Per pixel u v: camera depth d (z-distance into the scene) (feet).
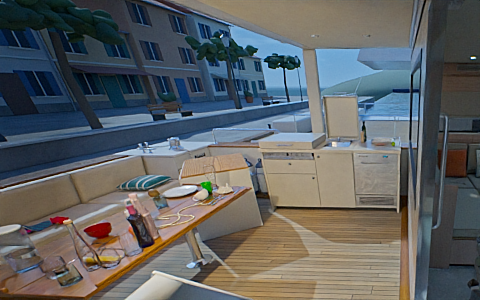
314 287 7.132
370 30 7.068
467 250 7.555
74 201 8.502
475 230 7.368
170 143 11.338
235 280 7.379
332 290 7.030
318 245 9.012
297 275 7.582
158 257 8.355
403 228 10.109
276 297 6.791
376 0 4.597
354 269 7.838
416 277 4.257
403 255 8.495
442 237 7.398
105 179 9.332
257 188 12.761
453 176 11.427
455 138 11.868
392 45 9.644
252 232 9.797
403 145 12.439
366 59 16.782
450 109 11.302
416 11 5.448
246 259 8.273
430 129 3.243
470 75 10.752
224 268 7.862
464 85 10.729
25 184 7.423
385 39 8.416
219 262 8.128
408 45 9.635
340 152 10.201
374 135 20.975
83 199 8.800
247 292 6.952
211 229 9.269
